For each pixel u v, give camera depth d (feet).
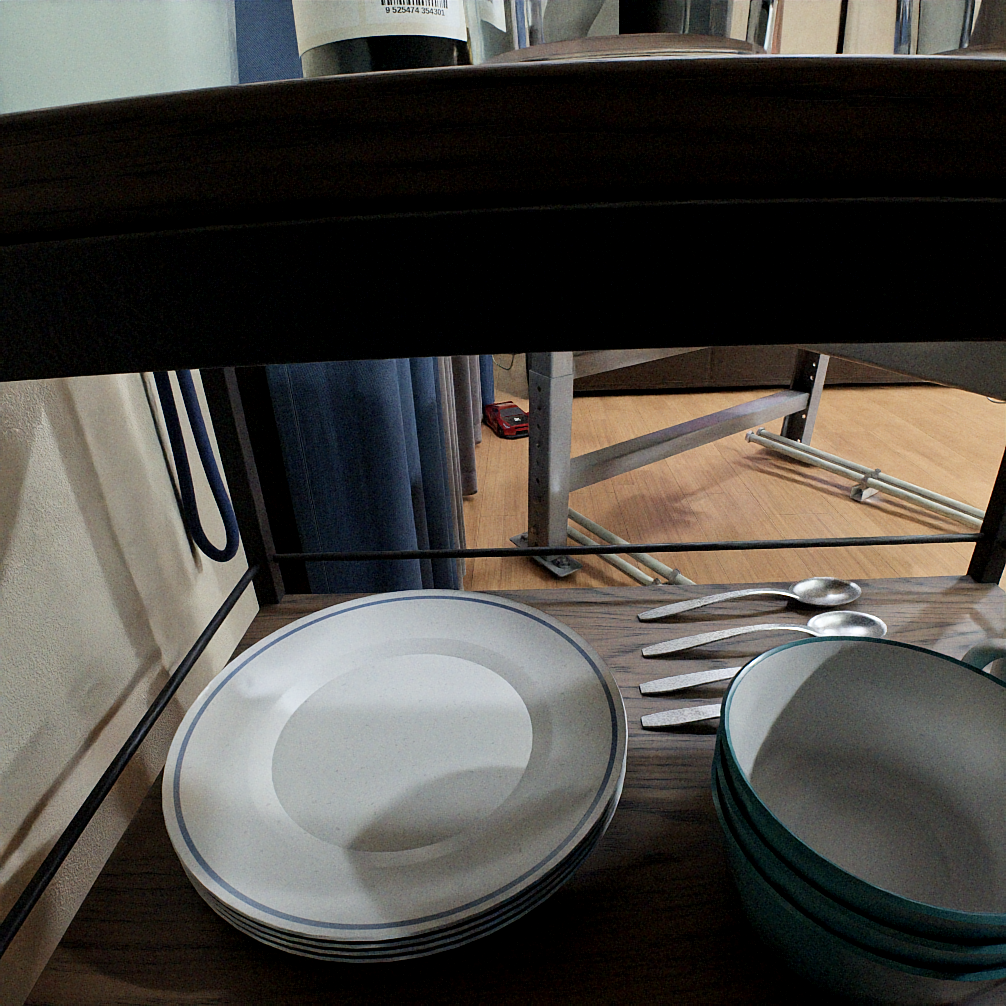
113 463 1.628
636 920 0.985
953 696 0.981
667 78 0.236
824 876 0.700
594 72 0.236
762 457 6.674
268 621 1.771
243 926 0.902
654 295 0.260
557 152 0.248
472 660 1.468
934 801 0.978
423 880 0.955
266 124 0.246
